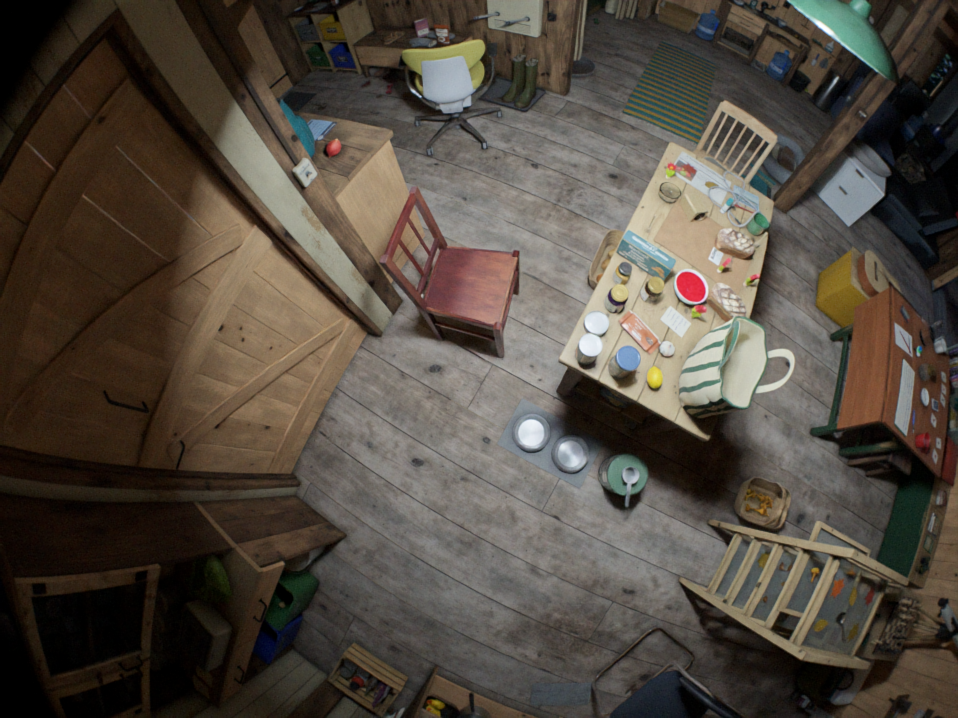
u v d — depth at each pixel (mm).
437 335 2032
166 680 681
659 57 2883
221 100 548
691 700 1223
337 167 1365
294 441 1807
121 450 709
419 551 1856
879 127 2378
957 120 1246
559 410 2042
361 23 2278
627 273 1279
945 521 1361
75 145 231
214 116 561
